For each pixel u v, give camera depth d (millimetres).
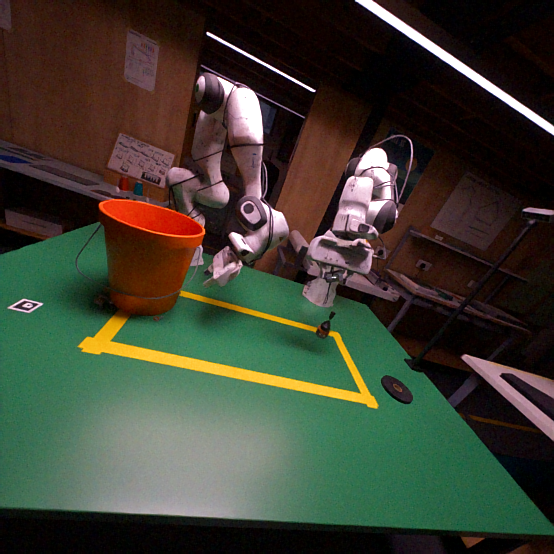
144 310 674
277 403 591
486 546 650
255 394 591
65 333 544
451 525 485
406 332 3086
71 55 1625
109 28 1581
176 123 1851
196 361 613
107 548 807
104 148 1886
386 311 2896
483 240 2552
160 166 1892
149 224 749
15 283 618
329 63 2475
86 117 1787
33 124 1779
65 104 1741
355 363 880
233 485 407
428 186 2242
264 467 451
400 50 1725
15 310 548
